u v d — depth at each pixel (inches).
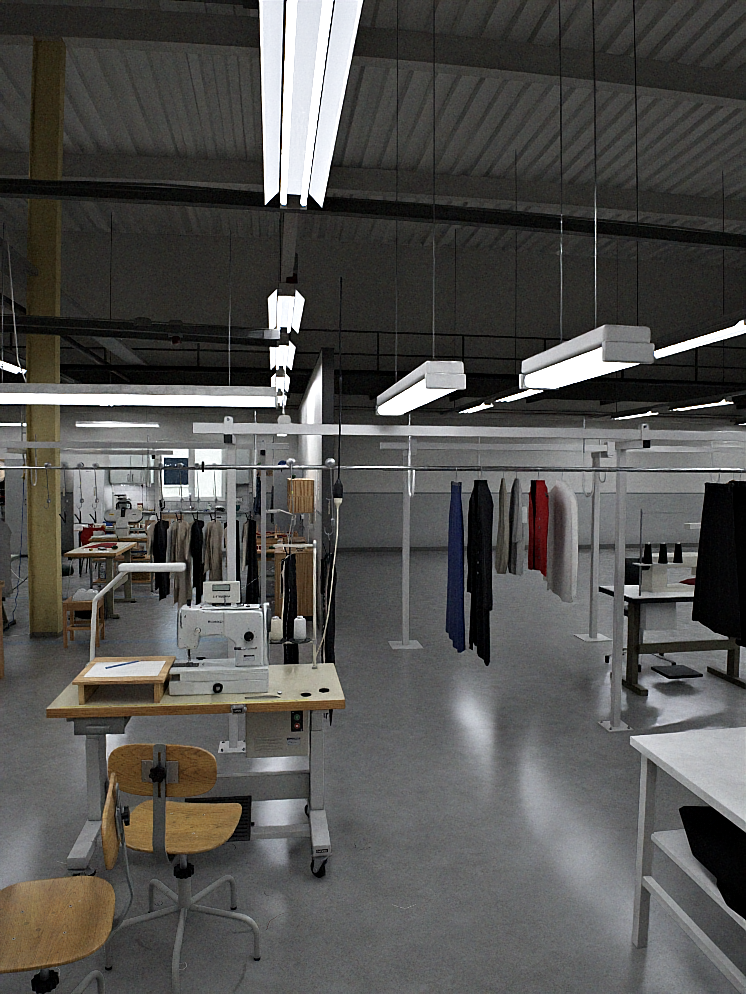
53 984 70.20
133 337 241.79
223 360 553.12
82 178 398.75
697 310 610.92
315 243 560.25
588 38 288.55
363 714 189.61
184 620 113.15
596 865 114.73
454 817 132.06
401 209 124.21
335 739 171.50
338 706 110.83
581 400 597.76
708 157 398.00
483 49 290.44
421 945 94.85
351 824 129.29
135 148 395.37
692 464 615.24
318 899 105.61
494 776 150.34
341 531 571.67
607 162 415.60
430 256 574.26
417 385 108.06
